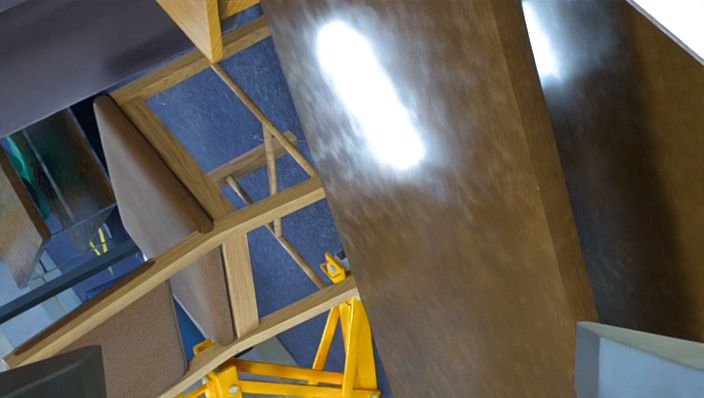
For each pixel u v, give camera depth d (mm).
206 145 4099
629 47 1751
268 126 2912
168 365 2890
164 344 2836
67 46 2979
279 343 4427
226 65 3606
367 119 1833
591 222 2042
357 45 1749
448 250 1811
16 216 4875
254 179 3862
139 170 2856
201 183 2814
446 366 2016
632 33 1731
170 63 3018
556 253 1564
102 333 2657
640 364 157
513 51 1453
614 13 1743
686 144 1746
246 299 2945
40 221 4646
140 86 2977
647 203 1888
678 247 1874
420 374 2126
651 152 1821
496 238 1672
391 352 2192
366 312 2202
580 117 1930
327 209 3473
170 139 2894
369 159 1893
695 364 144
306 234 3705
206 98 3883
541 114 1496
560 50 1891
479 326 1844
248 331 3031
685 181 1786
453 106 1603
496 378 1879
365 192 1963
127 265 5926
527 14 1919
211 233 2720
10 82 2941
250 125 3671
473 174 1643
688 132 1730
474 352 1901
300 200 2780
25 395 150
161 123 2924
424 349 2060
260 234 4062
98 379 181
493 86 1499
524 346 1752
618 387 165
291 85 2010
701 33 583
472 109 1566
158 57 3179
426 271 1909
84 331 2612
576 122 1945
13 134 5807
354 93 1829
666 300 1967
